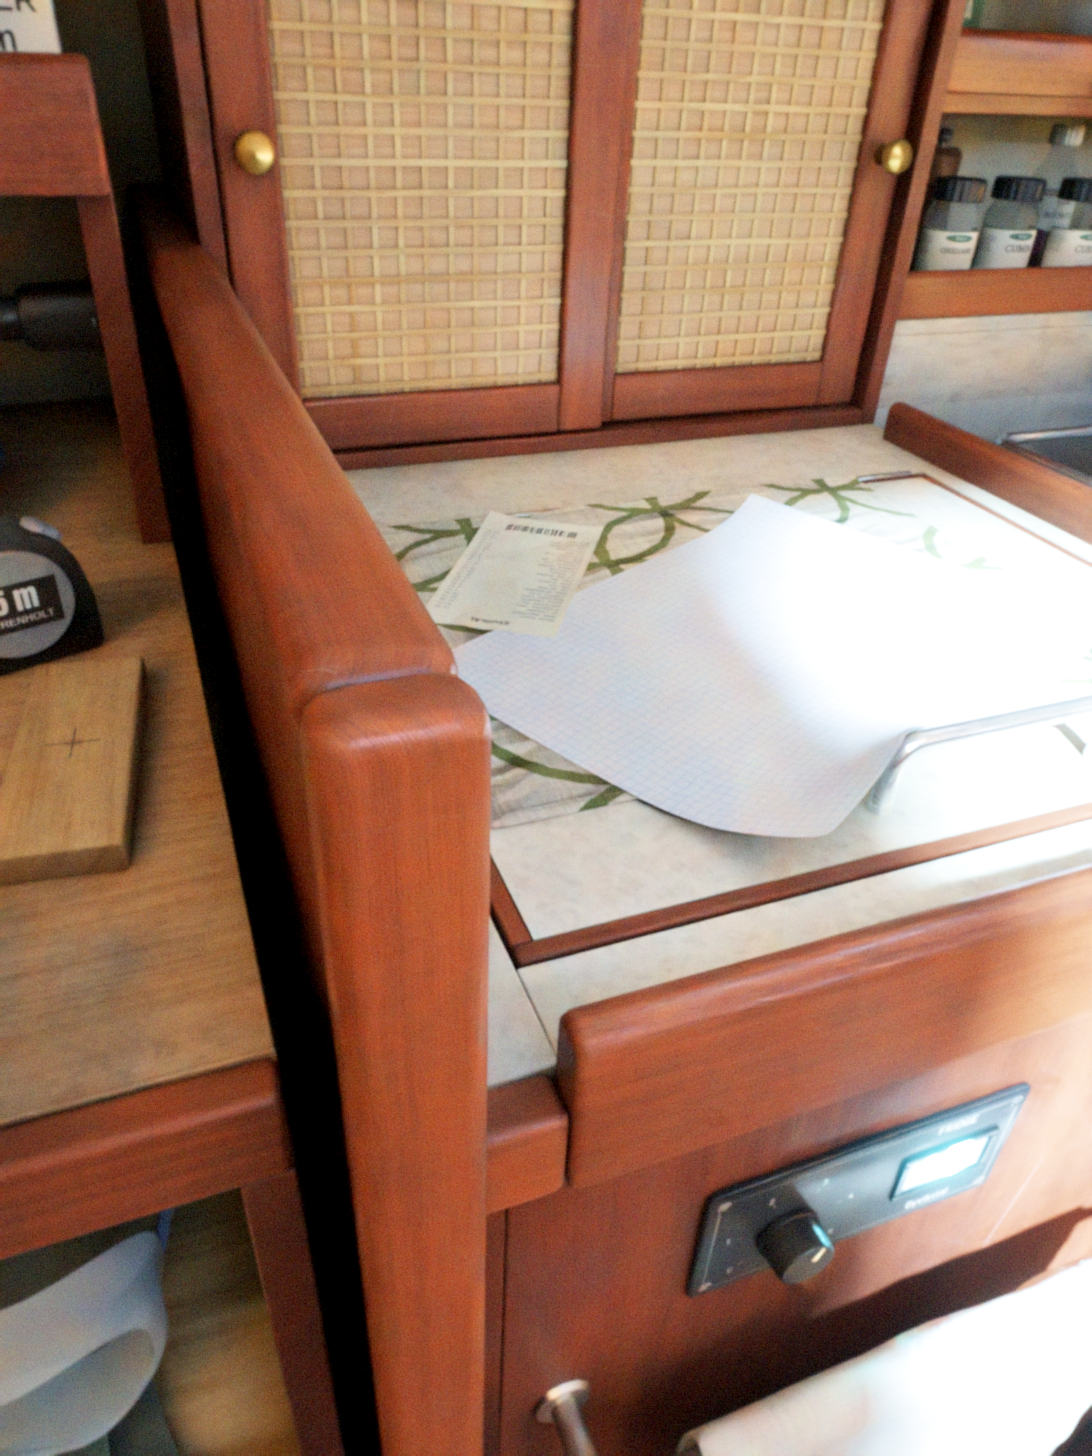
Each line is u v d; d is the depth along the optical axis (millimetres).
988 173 1044
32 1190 285
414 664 205
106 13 732
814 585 558
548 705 447
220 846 393
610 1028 269
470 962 223
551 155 626
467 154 610
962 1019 328
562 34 594
